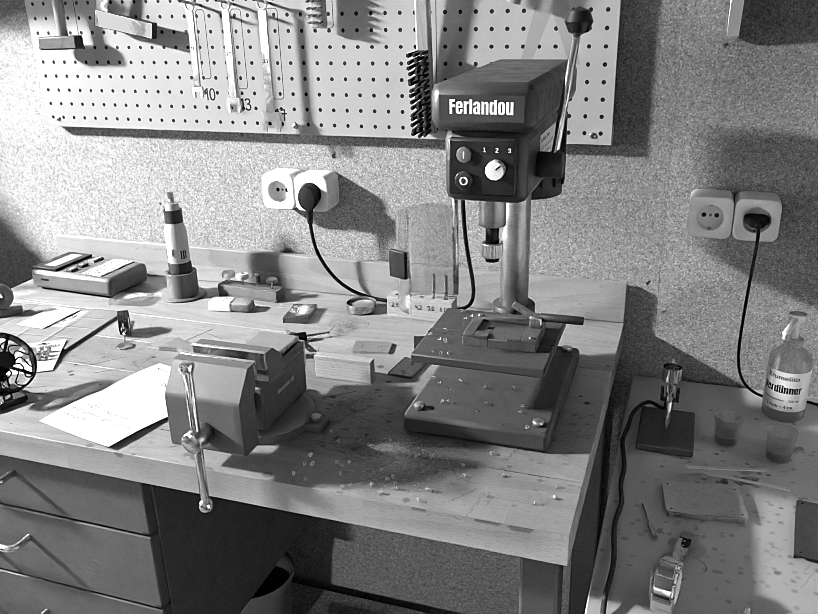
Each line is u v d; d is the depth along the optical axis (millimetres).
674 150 1271
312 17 1327
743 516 1024
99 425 1089
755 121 1218
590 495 1461
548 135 1040
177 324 1422
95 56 1524
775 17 1162
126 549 1124
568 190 1348
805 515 1023
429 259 1477
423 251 1475
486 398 1080
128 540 1116
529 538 870
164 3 1439
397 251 977
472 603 1732
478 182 938
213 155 1547
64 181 1686
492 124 907
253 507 1367
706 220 1261
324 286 1544
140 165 1610
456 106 911
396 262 983
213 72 1456
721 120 1233
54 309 1485
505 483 944
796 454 1168
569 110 1276
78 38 1480
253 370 952
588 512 1475
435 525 905
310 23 1321
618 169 1309
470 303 1397
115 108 1551
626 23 1229
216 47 1436
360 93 1379
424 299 1399
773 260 1281
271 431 1038
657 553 974
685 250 1320
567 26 951
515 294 1164
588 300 1382
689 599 901
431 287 1471
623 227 1340
